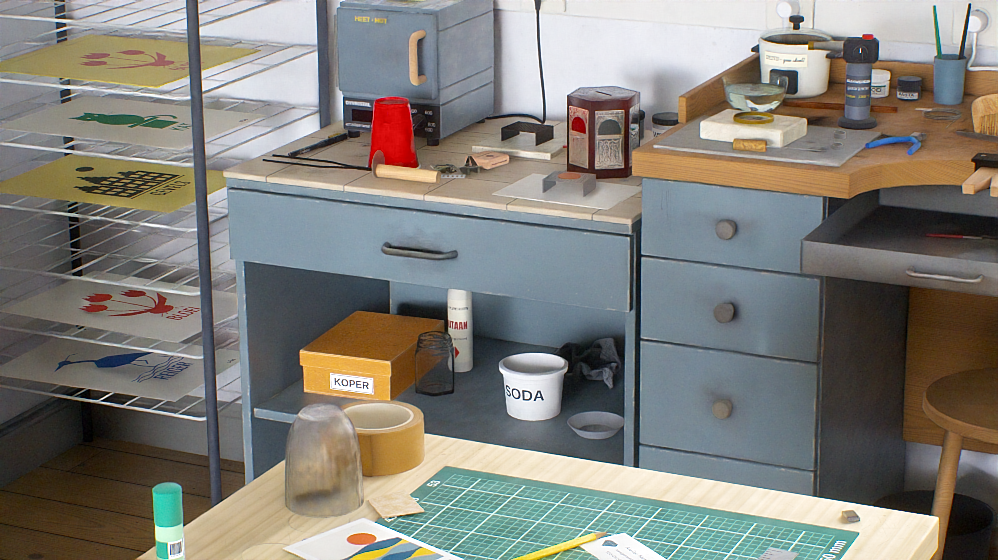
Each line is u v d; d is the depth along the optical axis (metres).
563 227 3.750
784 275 3.596
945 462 3.659
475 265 3.828
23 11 4.647
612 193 3.820
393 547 2.258
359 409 2.511
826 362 3.650
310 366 4.198
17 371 4.516
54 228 4.831
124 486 4.744
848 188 3.470
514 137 4.149
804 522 2.317
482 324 4.499
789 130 3.605
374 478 2.438
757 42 4.139
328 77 4.486
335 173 3.965
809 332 3.604
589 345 4.411
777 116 3.673
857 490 3.911
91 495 4.700
